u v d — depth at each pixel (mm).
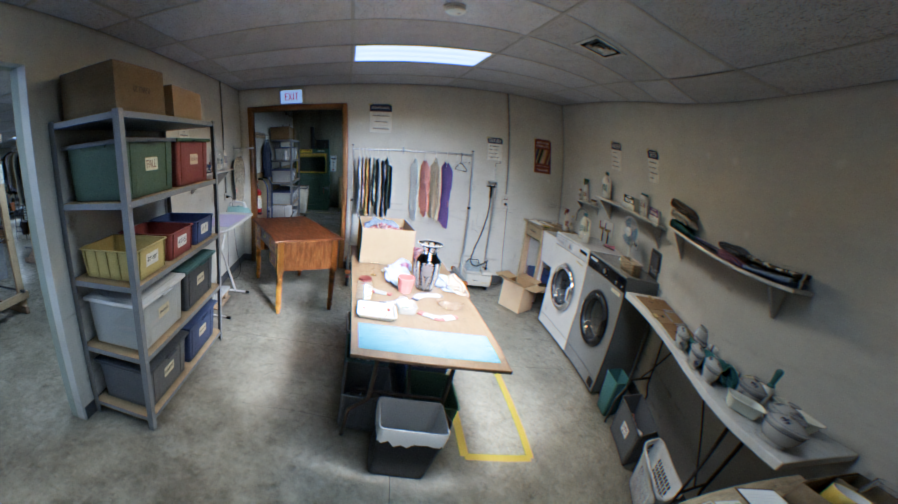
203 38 2185
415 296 1760
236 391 2332
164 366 2167
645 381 737
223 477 1649
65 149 1722
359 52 2366
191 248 2360
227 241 4354
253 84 3945
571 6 490
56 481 1668
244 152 4605
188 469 1724
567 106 2125
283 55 2628
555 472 979
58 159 1763
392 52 2237
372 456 1475
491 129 2953
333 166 8146
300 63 2869
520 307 2635
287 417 2024
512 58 1586
